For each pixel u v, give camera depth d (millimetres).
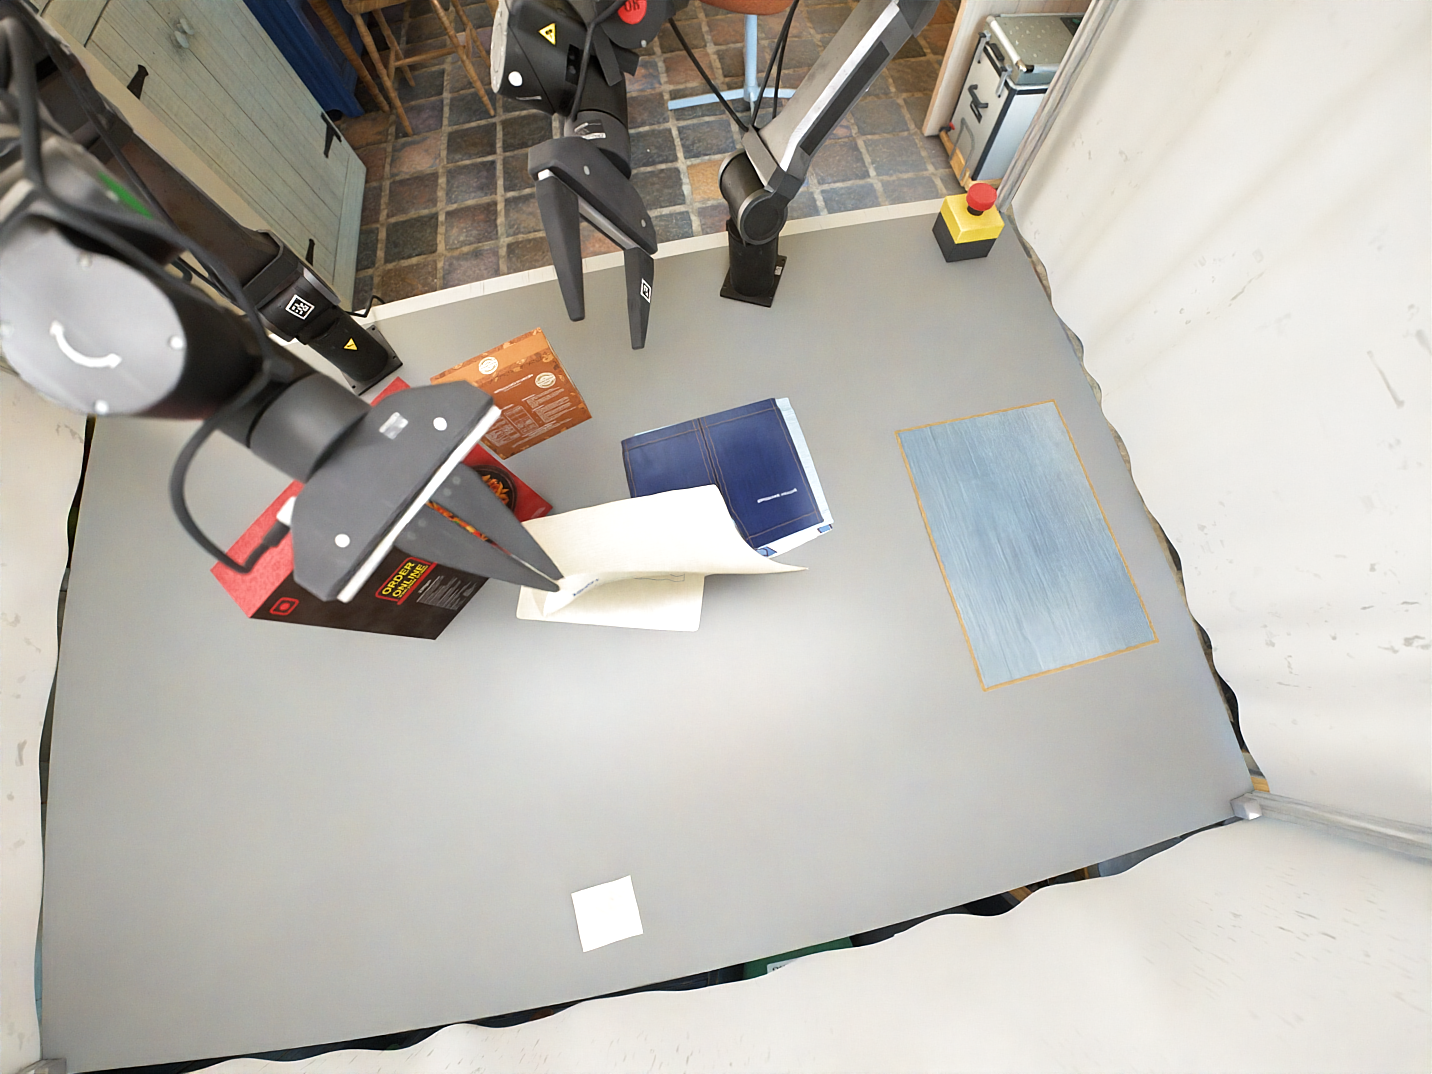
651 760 487
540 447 572
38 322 130
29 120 125
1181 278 448
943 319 616
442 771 484
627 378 595
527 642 516
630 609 522
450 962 440
